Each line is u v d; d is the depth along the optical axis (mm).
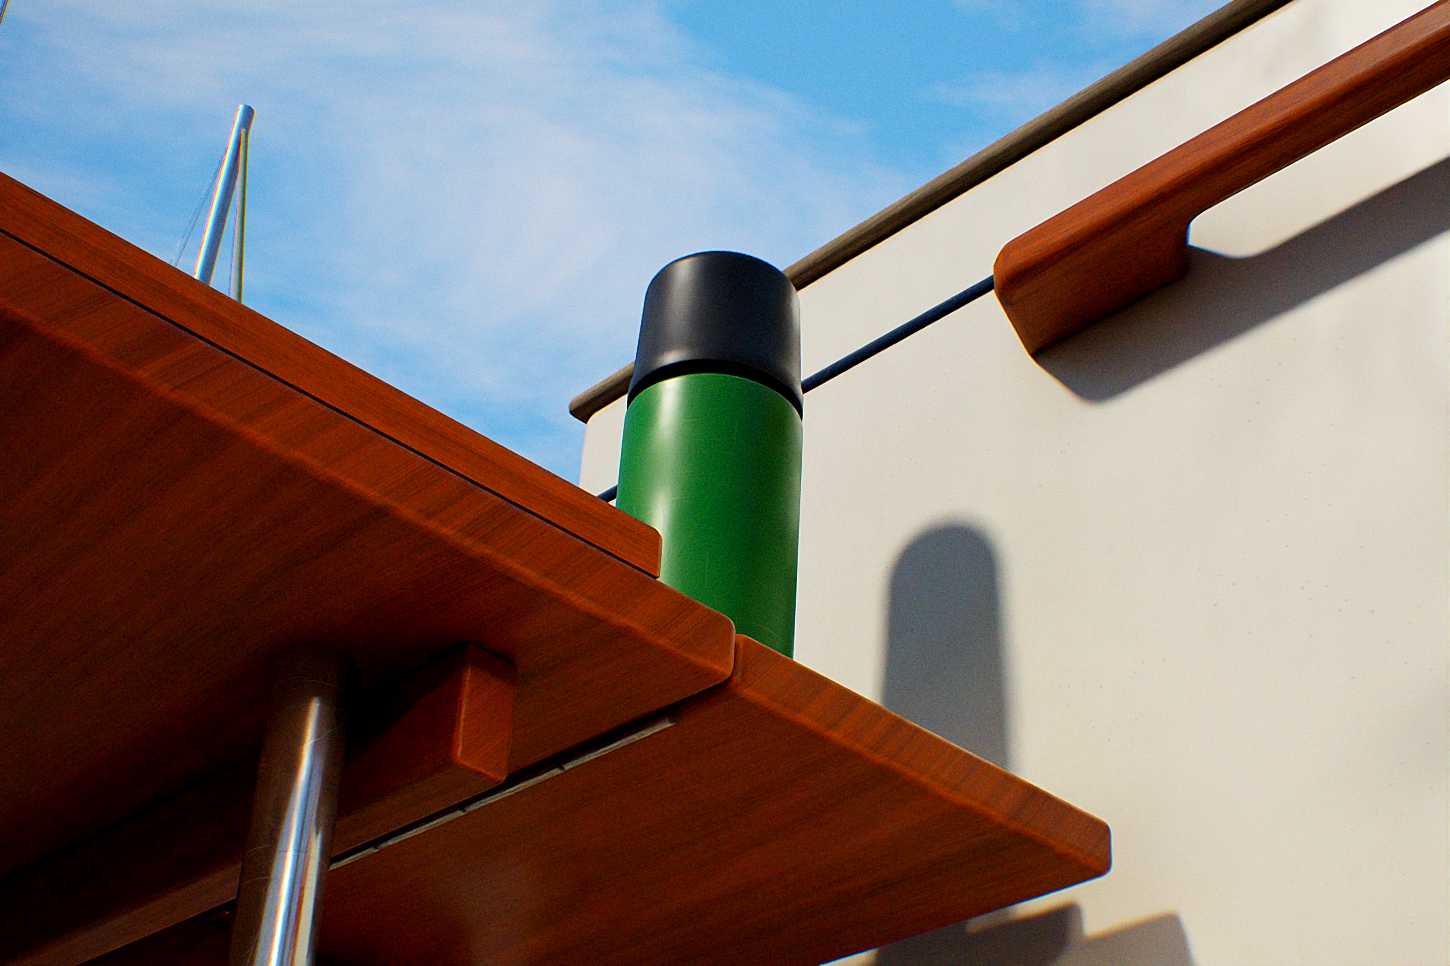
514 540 562
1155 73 932
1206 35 910
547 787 676
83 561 568
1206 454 809
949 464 925
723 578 785
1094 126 949
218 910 789
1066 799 787
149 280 507
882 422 975
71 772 692
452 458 560
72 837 743
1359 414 757
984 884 726
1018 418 903
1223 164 798
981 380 933
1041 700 820
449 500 551
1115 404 860
